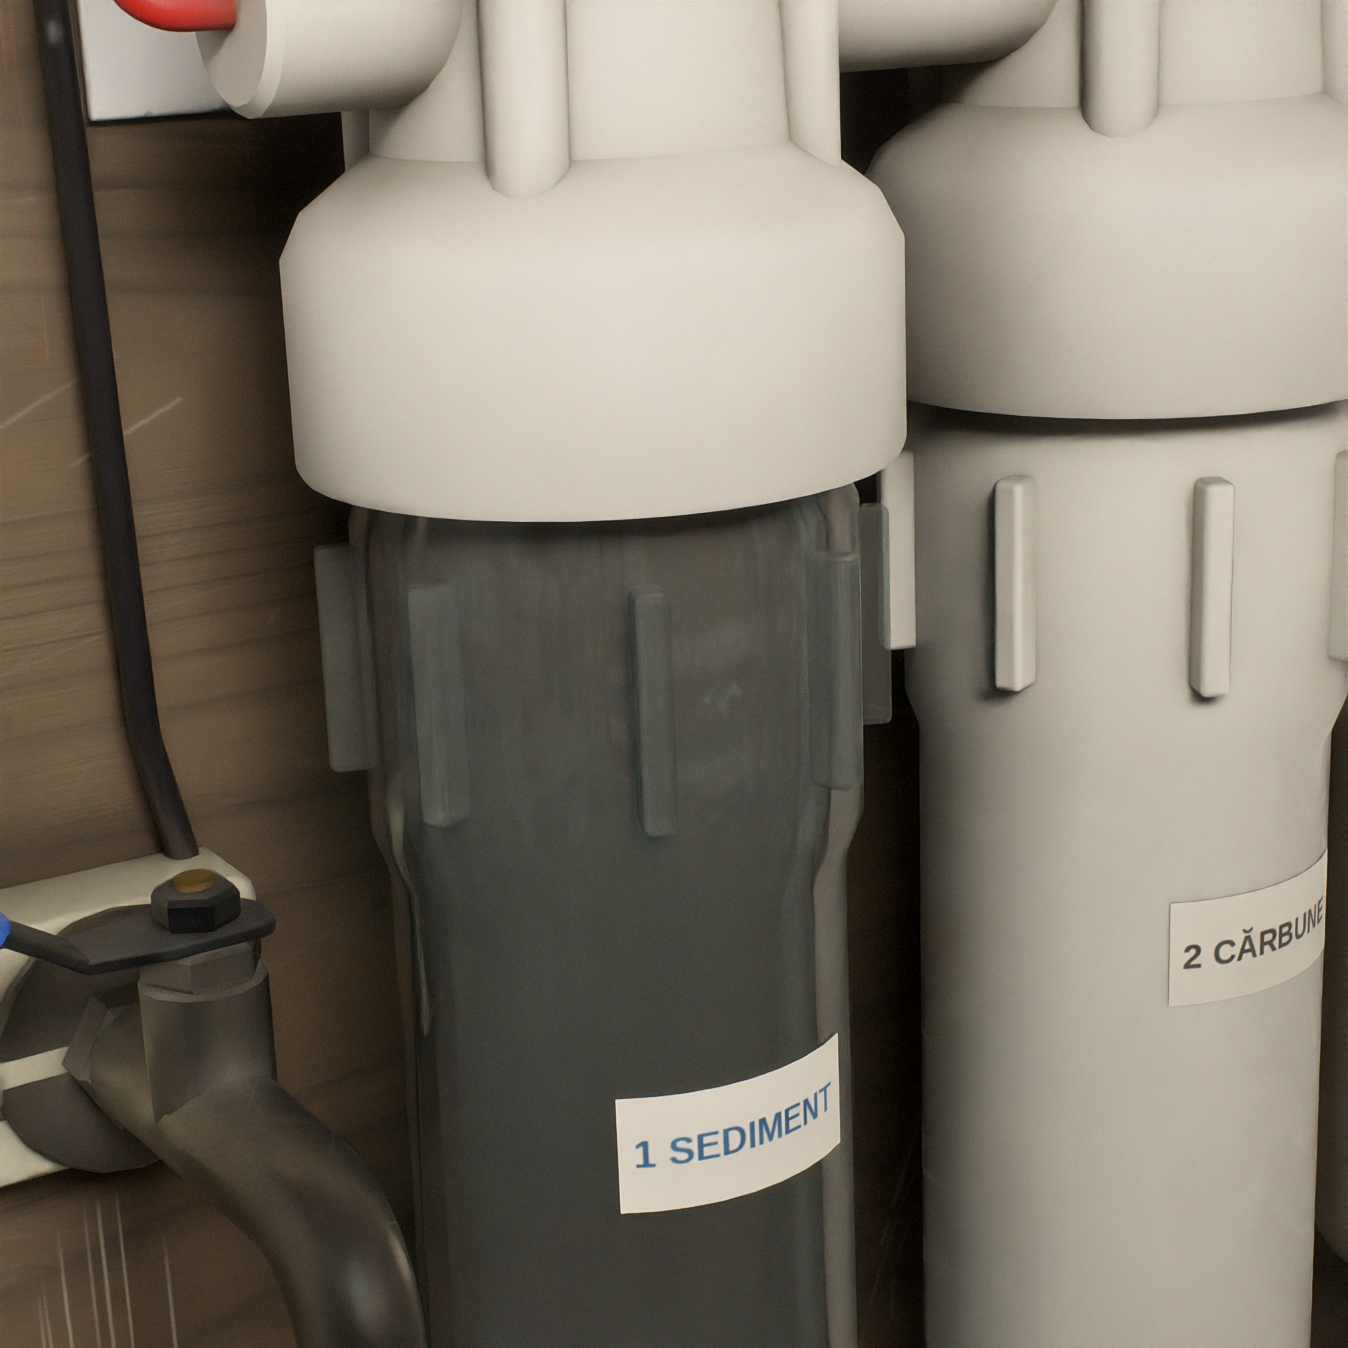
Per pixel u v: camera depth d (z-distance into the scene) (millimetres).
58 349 470
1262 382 468
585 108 404
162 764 489
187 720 501
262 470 497
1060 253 463
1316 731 510
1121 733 494
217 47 408
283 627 507
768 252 403
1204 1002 514
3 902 477
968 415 496
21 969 463
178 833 494
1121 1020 514
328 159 491
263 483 498
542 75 397
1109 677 492
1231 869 508
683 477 405
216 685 502
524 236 397
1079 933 512
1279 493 486
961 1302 555
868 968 610
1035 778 507
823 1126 467
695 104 408
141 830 500
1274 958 519
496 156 402
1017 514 483
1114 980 512
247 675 505
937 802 532
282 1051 529
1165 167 459
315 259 419
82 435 476
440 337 402
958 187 474
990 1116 535
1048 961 516
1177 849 504
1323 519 496
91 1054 460
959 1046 539
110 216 470
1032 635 494
